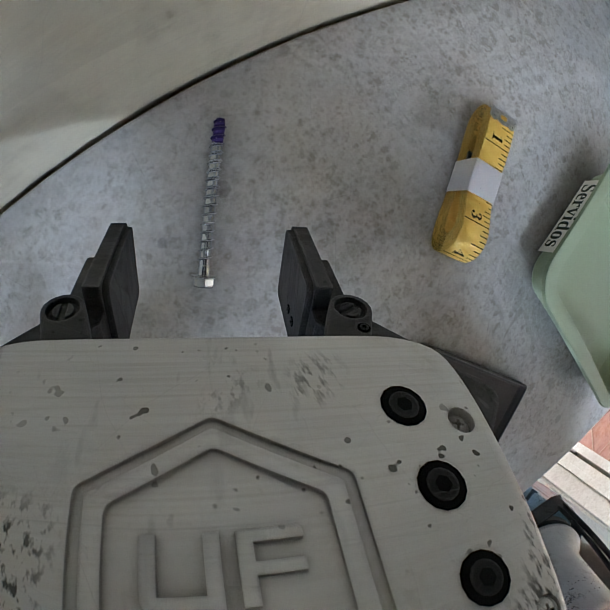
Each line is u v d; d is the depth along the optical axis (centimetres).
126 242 11.2
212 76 16.9
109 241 10.6
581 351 24.1
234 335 20.3
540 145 22.7
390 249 21.5
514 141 22.1
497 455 5.7
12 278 16.4
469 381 9.9
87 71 10.3
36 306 17.1
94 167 16.4
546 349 27.0
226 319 20.0
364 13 17.9
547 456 30.5
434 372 6.9
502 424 26.7
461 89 20.3
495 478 5.3
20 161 13.0
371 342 7.2
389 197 20.8
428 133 20.5
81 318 8.3
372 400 6.1
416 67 19.3
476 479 5.2
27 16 5.8
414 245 21.8
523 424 28.2
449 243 20.1
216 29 12.8
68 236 16.8
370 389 6.2
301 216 19.7
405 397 6.2
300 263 11.5
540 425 29.0
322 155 19.3
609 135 24.4
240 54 17.0
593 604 18.8
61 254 16.9
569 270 25.3
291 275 12.6
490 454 5.6
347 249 20.8
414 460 5.3
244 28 14.1
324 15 16.8
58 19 6.7
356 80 18.7
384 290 22.0
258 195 18.9
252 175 18.6
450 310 23.5
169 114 16.8
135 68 12.3
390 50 18.7
